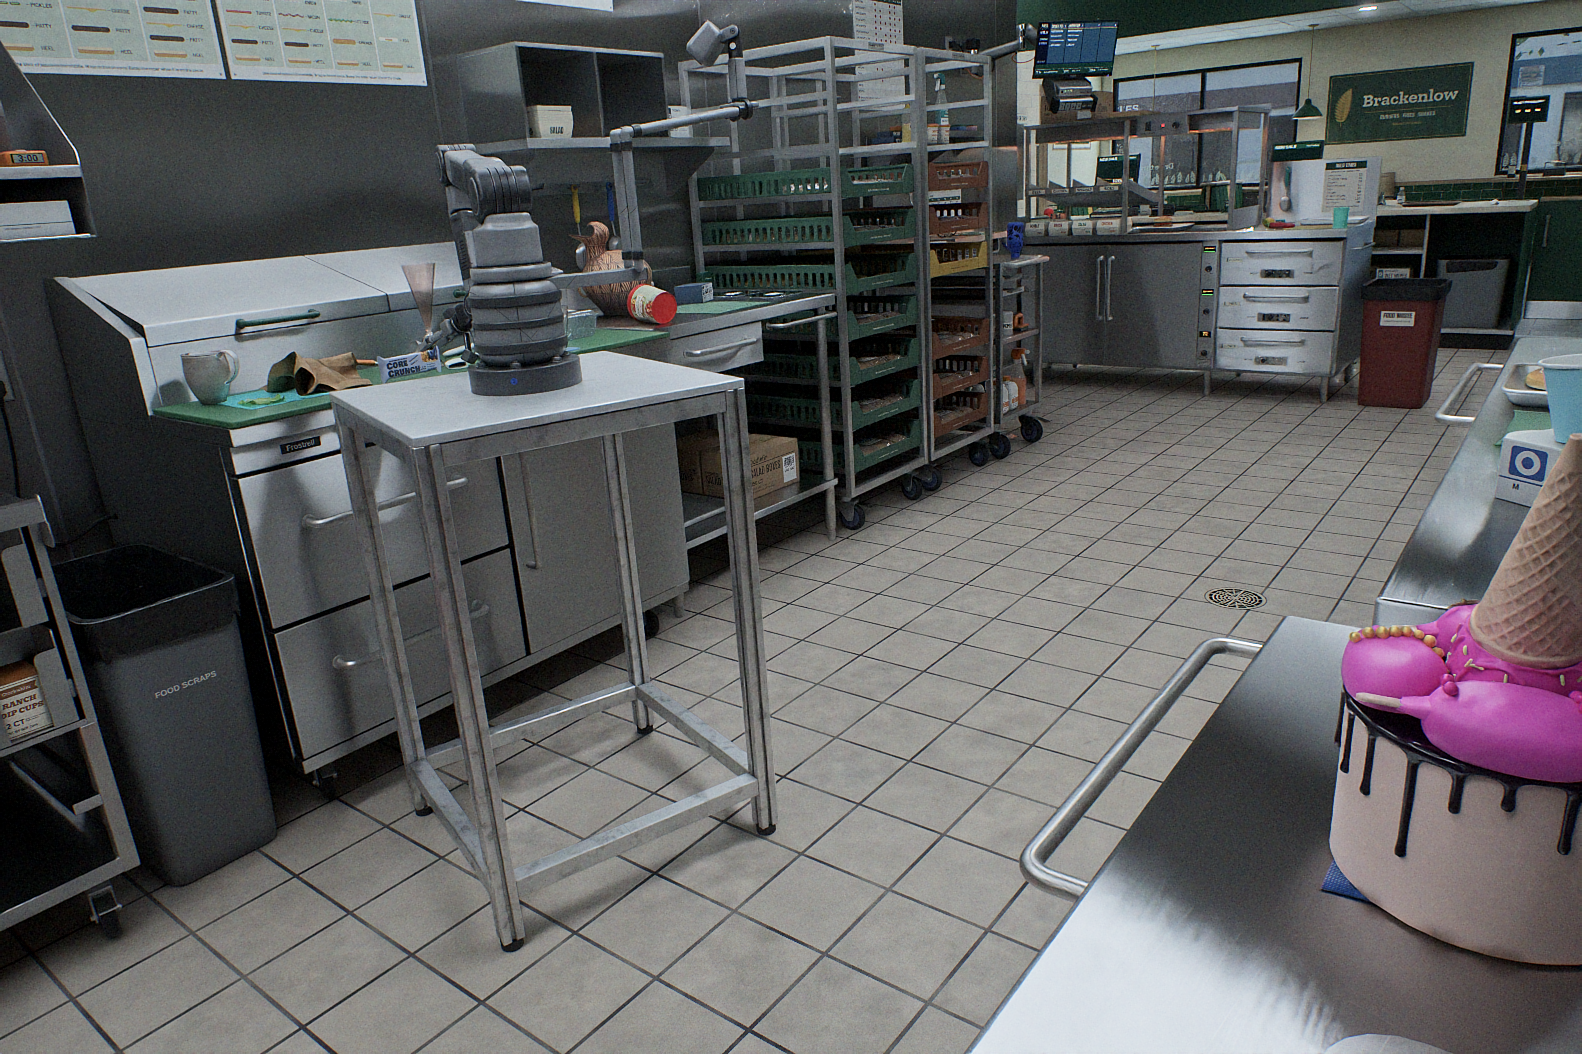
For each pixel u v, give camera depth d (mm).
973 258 4379
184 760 2037
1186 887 539
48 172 1960
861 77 4607
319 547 2165
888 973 1734
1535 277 6909
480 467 2457
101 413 2360
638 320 3106
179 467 2168
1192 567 3397
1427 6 10936
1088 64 5482
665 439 2933
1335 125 12543
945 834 2096
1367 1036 434
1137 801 2160
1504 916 467
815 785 2299
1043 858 602
